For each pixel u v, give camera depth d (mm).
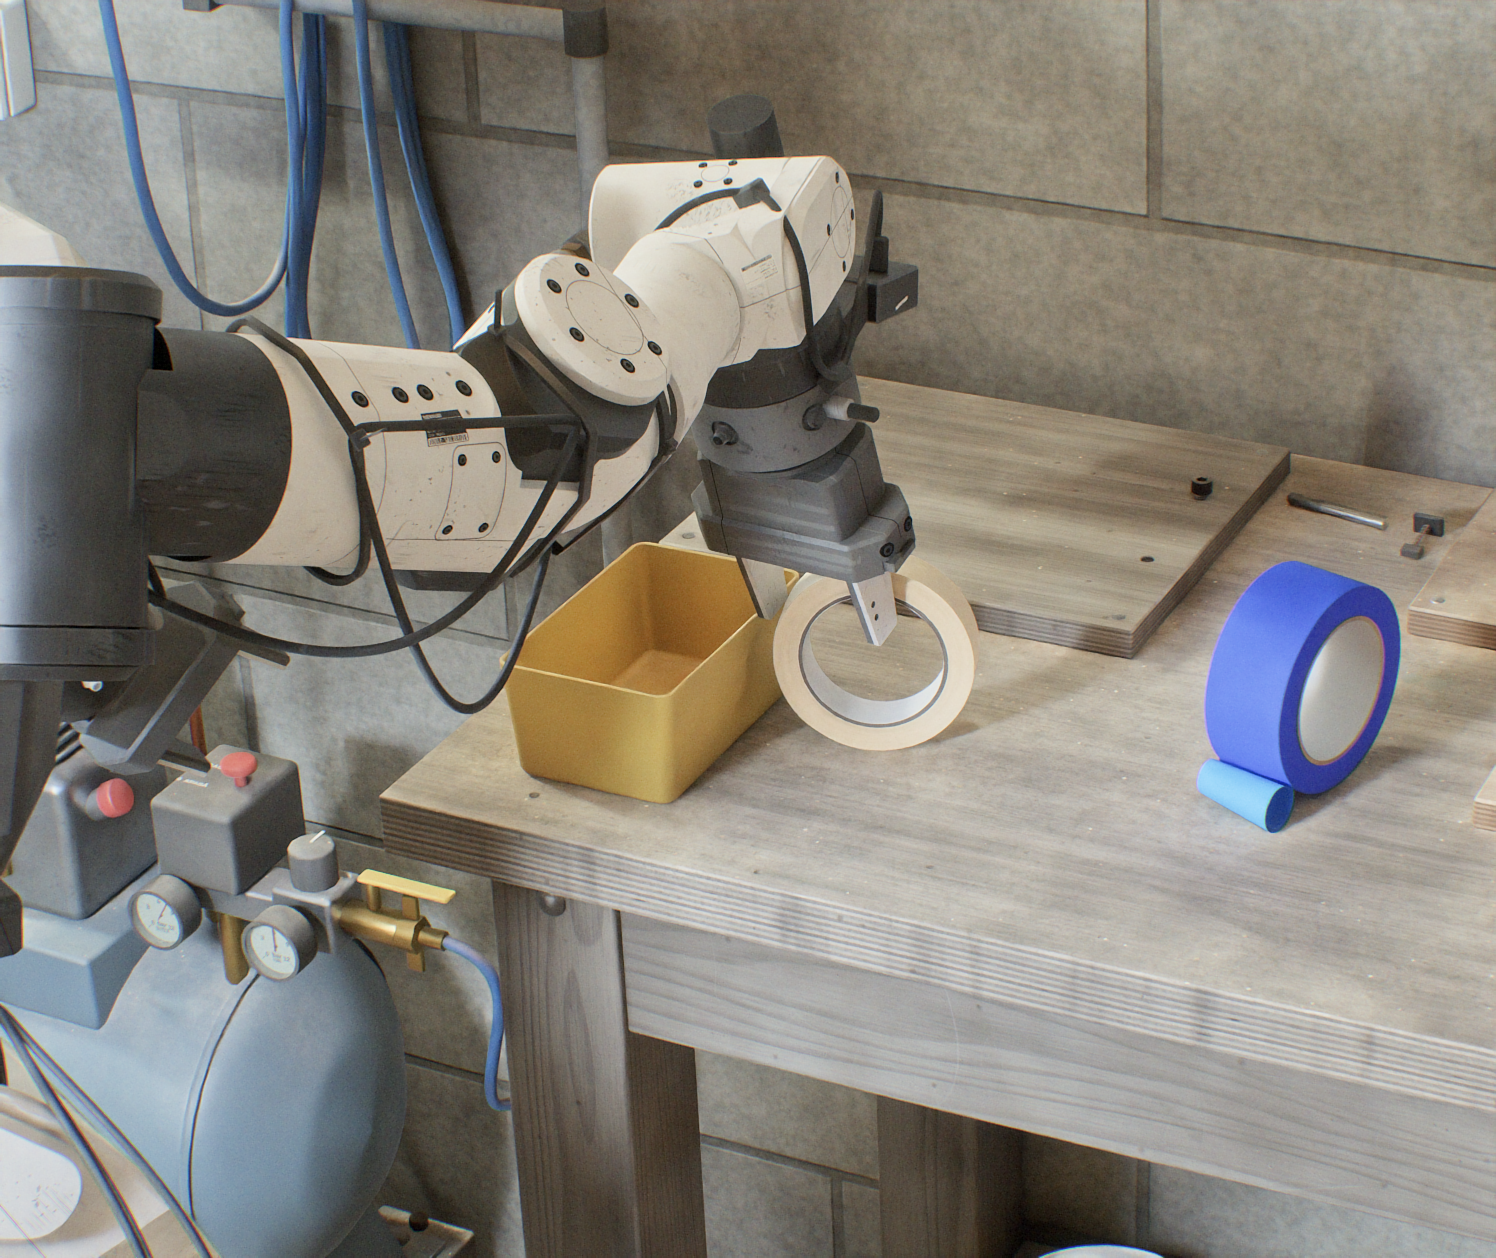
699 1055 2747
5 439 1296
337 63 2512
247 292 2638
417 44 2473
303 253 2549
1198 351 2290
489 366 1479
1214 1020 1750
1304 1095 1798
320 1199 2603
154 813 2505
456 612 1440
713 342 1649
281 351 1401
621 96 2413
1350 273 2216
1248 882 1829
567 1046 2017
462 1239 2893
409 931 2467
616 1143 2032
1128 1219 2618
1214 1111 1829
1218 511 2174
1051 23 2240
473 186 2502
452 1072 2881
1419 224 2180
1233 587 2123
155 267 2670
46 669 1302
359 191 2551
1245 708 1855
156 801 2502
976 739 1975
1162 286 2283
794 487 1843
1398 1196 1797
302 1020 2586
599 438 1488
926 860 1863
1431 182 2164
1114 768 1939
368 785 2790
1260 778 1872
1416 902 1803
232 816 2480
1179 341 2294
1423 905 1800
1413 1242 2506
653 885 1882
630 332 1532
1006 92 2276
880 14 2295
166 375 1341
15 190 2704
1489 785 1868
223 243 2630
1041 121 2273
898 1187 2584
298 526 1398
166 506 1343
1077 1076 1861
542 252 2498
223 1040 2551
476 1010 2838
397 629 2708
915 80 2303
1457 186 2157
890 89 2315
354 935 2496
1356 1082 1726
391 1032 2674
